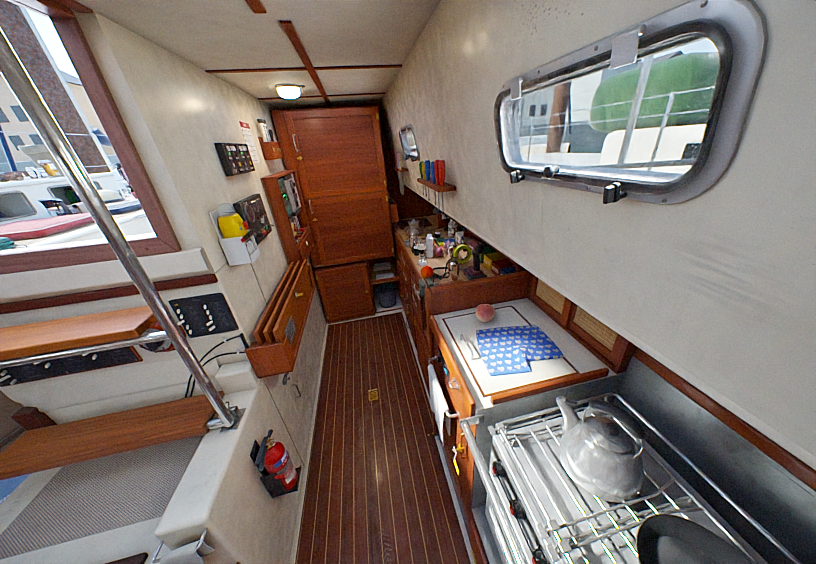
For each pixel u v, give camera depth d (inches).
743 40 8.88
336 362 88.27
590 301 20.88
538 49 17.55
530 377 34.15
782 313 10.37
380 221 94.77
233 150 46.51
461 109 31.55
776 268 10.11
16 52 175.11
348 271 99.43
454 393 40.06
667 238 13.62
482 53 23.74
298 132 78.05
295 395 60.92
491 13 20.82
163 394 43.28
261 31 31.42
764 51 8.64
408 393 75.27
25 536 32.33
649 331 16.54
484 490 39.58
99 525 32.80
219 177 42.72
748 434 23.04
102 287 34.50
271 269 58.59
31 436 36.48
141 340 29.51
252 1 24.68
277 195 62.82
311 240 86.15
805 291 9.58
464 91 29.34
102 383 40.57
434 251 72.95
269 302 50.80
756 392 12.09
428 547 46.33
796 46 8.07
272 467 40.10
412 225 88.89
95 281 33.62
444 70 32.48
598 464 22.70
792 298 9.96
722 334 12.65
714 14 9.31
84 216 59.73
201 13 26.57
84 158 205.39
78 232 53.10
